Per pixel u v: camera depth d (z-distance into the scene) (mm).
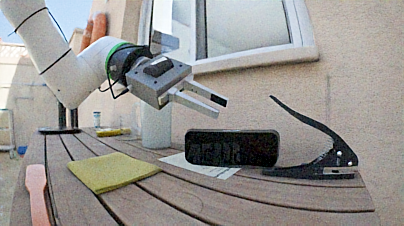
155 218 149
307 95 341
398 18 159
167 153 422
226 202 185
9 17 156
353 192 136
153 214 156
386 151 200
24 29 194
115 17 1067
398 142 178
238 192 209
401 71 176
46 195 138
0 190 724
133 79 298
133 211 157
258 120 420
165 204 180
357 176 172
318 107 324
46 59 252
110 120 1011
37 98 2632
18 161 1626
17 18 170
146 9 1067
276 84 391
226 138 313
